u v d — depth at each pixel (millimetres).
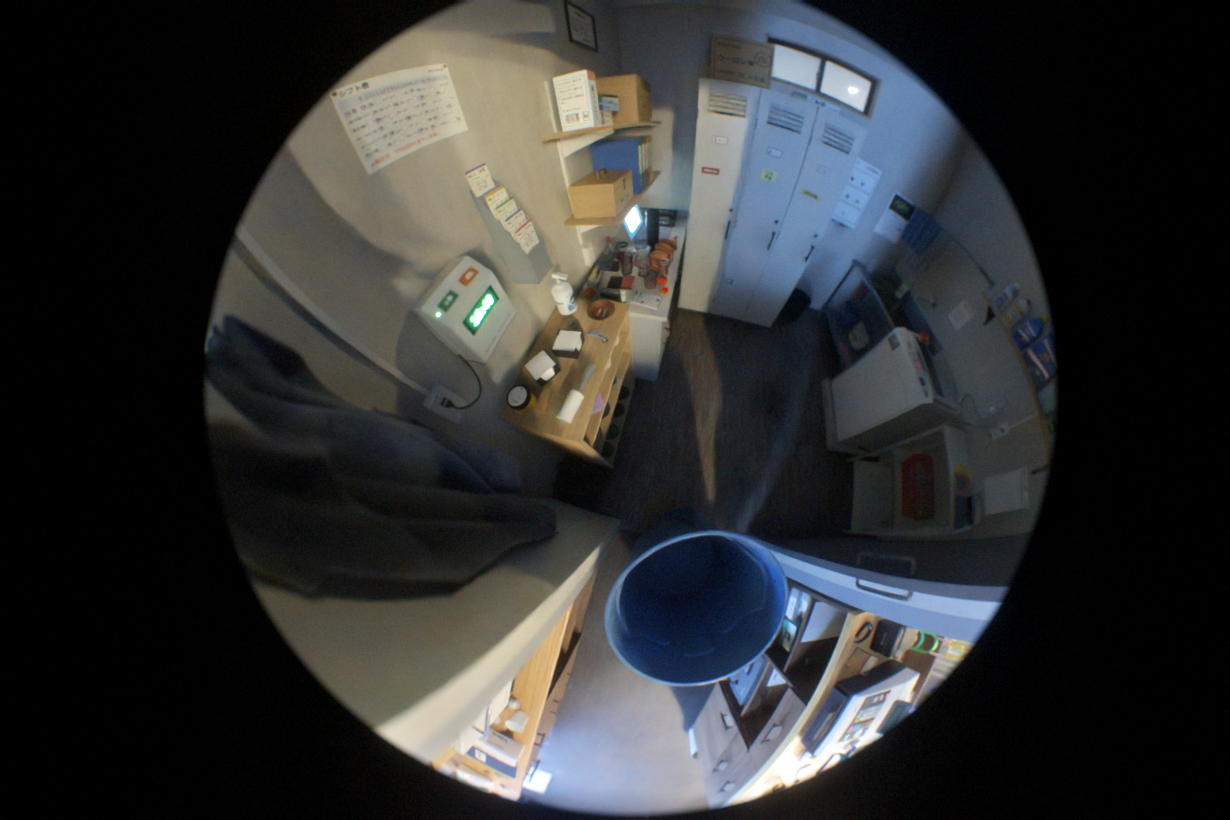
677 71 518
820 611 502
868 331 1181
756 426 1511
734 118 553
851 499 1172
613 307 898
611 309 909
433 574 127
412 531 143
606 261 1185
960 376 508
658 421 1580
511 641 140
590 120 419
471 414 611
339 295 176
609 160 779
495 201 424
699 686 696
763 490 1313
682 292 1788
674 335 1894
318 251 106
